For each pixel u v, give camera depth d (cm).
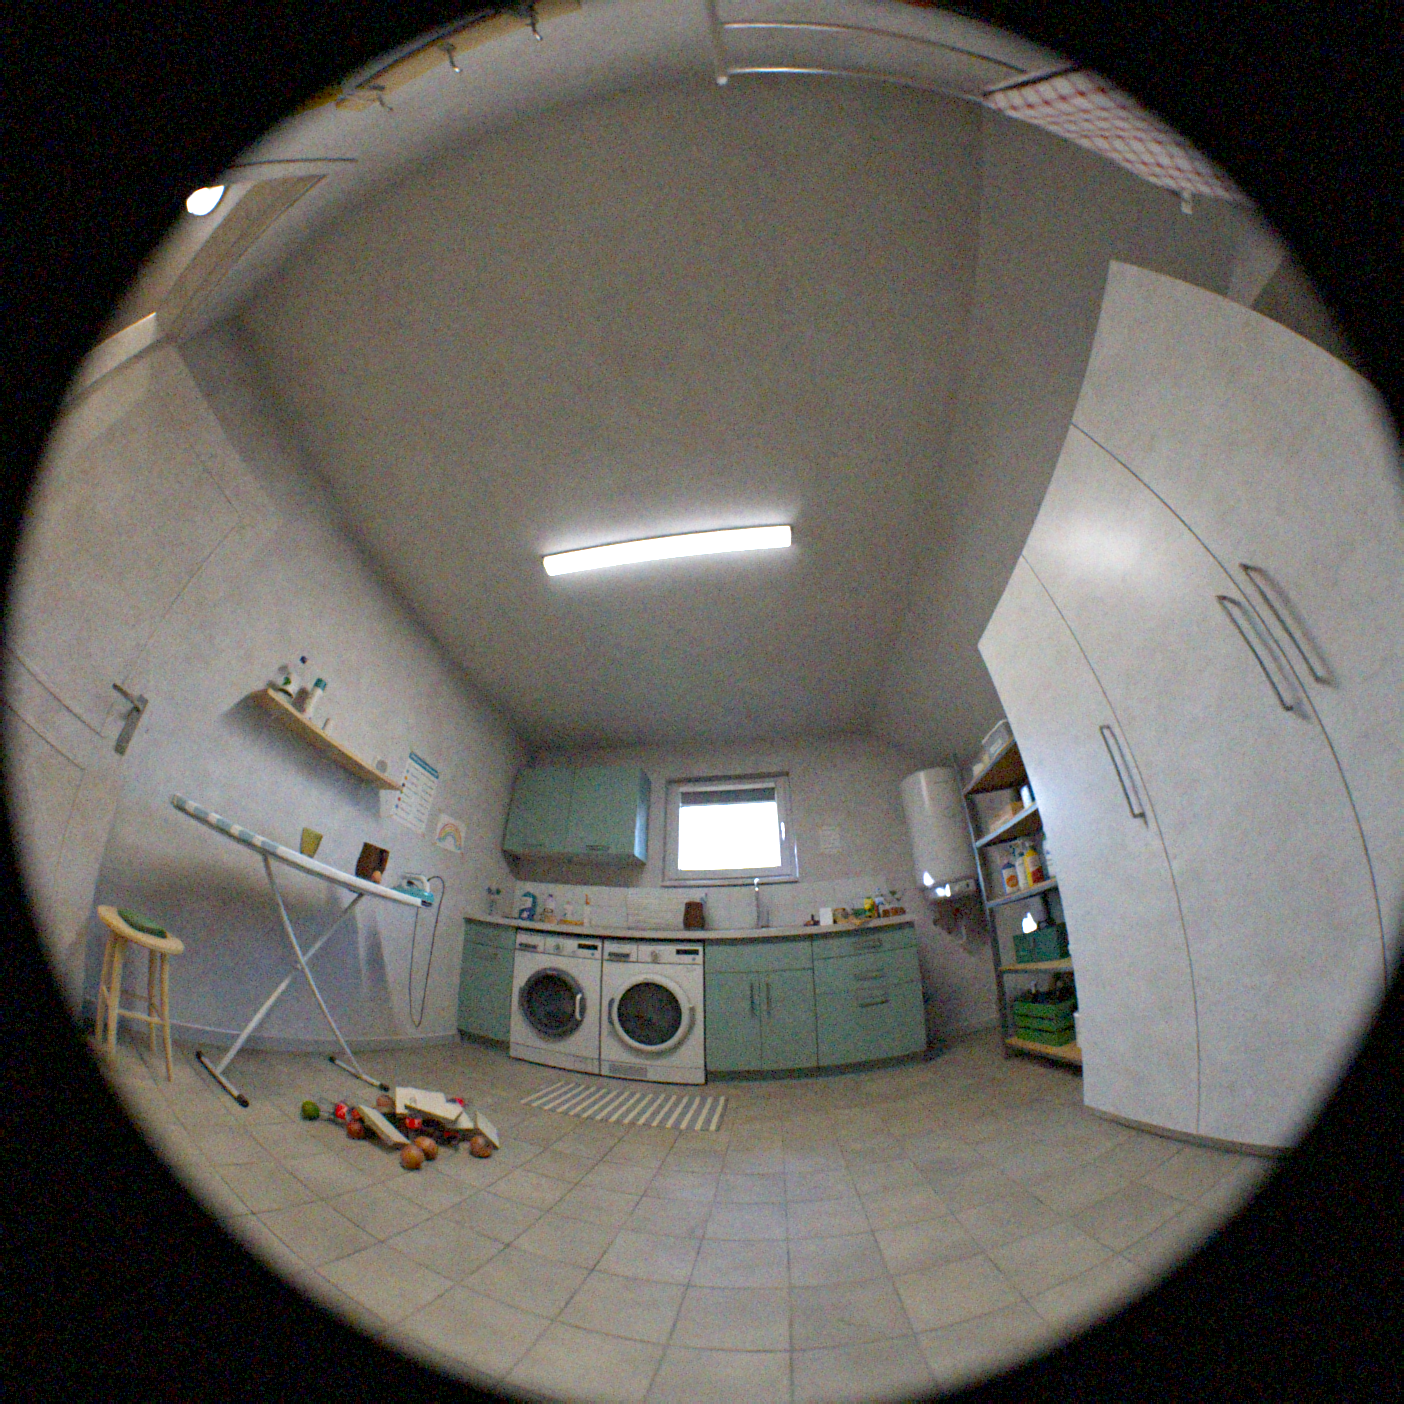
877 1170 71.7
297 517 121.9
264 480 98.7
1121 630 77.9
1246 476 31.4
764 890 280.9
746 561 200.2
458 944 215.2
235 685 96.3
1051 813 111.6
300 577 128.8
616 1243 42.4
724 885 286.6
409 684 208.9
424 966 180.0
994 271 78.0
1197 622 52.6
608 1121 115.7
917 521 177.3
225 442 67.6
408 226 58.4
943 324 101.9
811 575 207.5
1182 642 57.7
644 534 185.4
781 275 94.4
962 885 224.7
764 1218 55.1
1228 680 45.4
